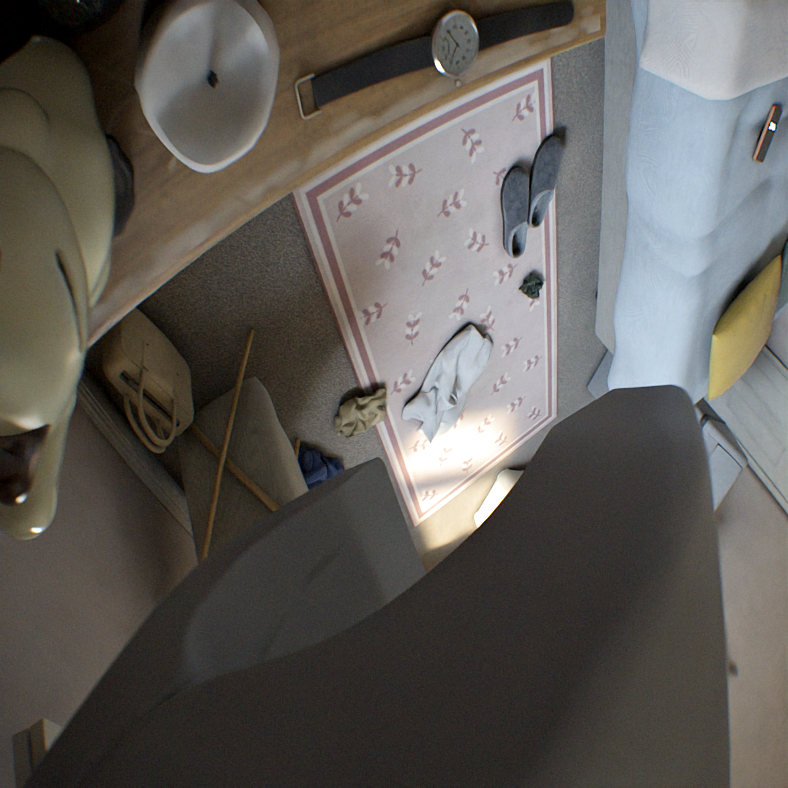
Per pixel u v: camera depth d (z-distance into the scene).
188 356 1.293
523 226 1.675
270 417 1.251
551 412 2.540
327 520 0.100
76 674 0.654
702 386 1.918
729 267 1.515
